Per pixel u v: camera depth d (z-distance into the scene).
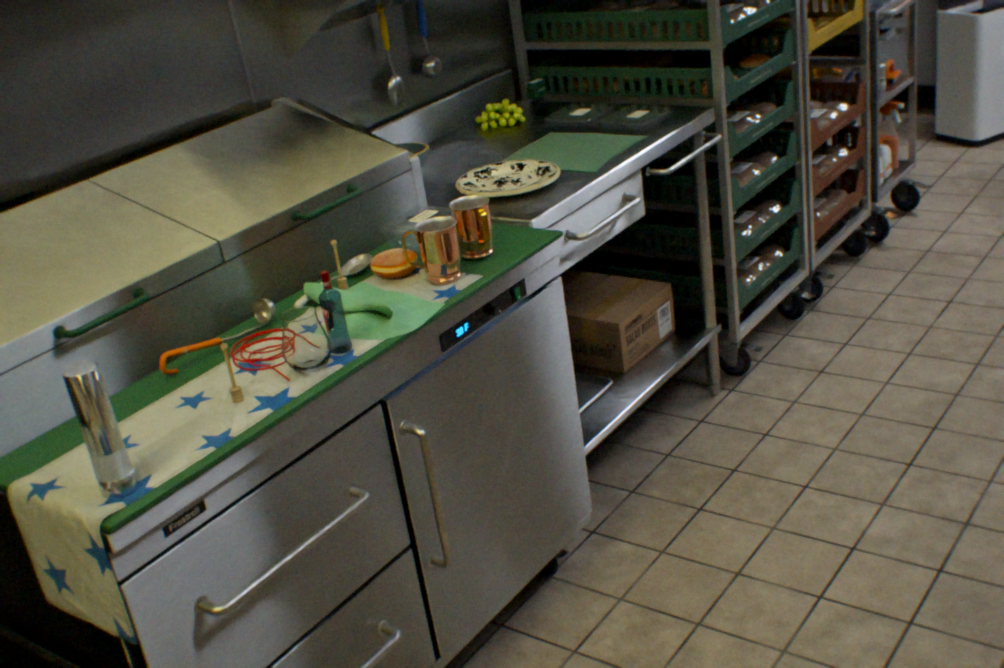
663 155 3.475
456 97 3.400
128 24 2.530
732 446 3.330
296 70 2.938
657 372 3.293
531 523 2.628
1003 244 4.328
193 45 2.675
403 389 2.199
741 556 2.868
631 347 3.318
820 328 3.921
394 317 2.150
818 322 3.964
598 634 2.682
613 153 2.979
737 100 3.910
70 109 2.448
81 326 1.991
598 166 2.898
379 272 2.389
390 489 2.218
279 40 2.879
